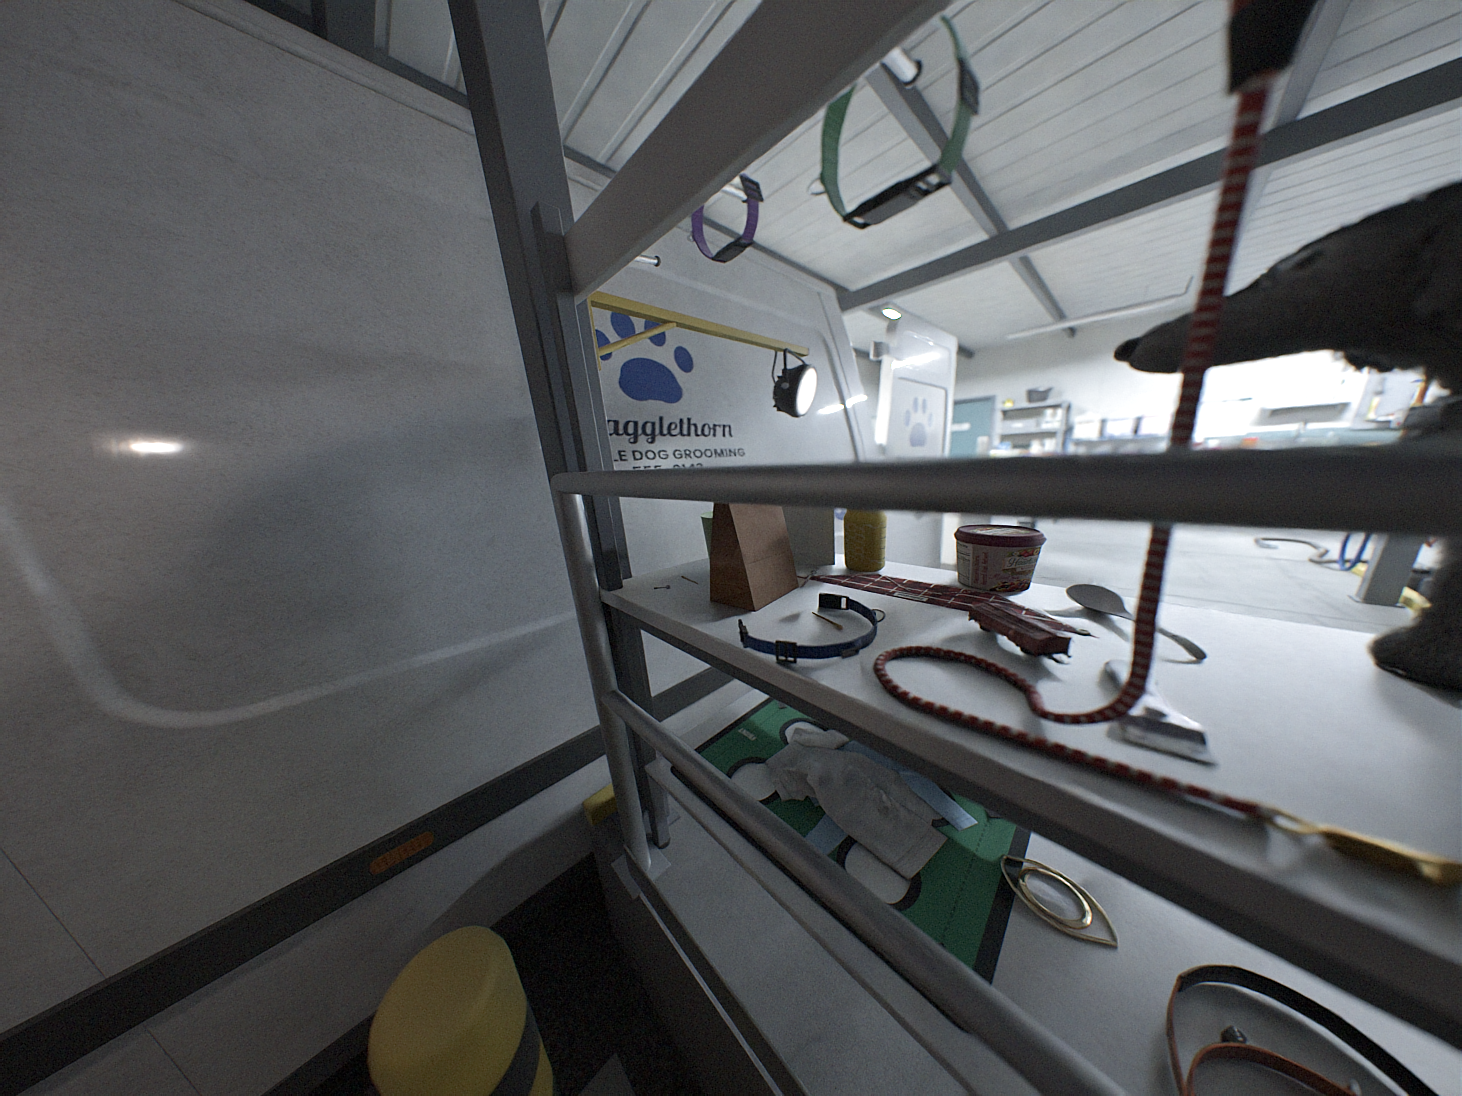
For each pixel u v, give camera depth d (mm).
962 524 2704
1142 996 414
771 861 572
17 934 463
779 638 456
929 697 332
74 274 462
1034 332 4220
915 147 1825
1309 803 219
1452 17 1368
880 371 6019
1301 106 1599
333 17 1005
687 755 508
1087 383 4912
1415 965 158
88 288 468
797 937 667
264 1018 624
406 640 690
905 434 2072
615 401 930
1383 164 2111
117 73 477
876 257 2825
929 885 529
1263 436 4073
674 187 373
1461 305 205
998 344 5365
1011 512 175
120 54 479
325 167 606
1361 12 1336
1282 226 2690
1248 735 272
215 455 530
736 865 791
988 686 343
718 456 1149
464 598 742
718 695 1265
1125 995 415
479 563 751
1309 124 1645
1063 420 4822
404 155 662
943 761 287
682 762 501
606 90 1473
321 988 668
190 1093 579
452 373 712
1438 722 274
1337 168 2124
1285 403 3930
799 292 1414
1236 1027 389
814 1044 544
